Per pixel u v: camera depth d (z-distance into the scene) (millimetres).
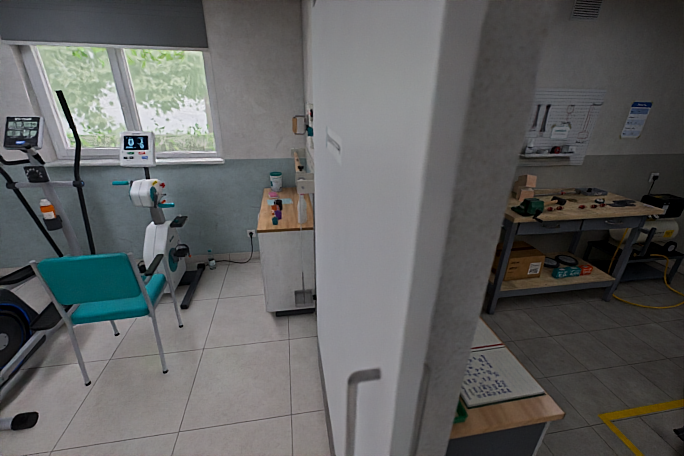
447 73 294
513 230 2312
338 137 829
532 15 399
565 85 2525
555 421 1780
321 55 1076
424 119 321
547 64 2430
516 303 2775
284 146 3008
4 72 2418
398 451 530
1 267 3004
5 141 2095
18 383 1942
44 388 1913
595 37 2410
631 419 1799
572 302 2803
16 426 1648
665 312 2697
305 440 1658
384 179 462
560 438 1693
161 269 2597
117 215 2997
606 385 2007
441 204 350
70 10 2326
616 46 2468
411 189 364
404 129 375
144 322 2464
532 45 415
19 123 2130
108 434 1668
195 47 2552
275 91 2801
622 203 2475
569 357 2215
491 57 412
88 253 3095
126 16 2396
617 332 2458
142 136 2365
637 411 1845
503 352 1194
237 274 3124
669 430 1744
